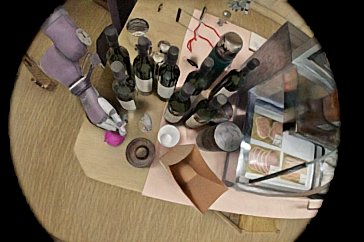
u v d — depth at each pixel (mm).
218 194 361
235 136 509
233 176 554
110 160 577
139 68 447
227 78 513
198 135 622
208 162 641
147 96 649
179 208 1261
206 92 701
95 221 1126
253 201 644
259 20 1873
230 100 716
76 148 562
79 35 298
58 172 1143
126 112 621
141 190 576
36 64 1189
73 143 1208
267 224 905
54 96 1246
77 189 1148
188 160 574
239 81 494
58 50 302
